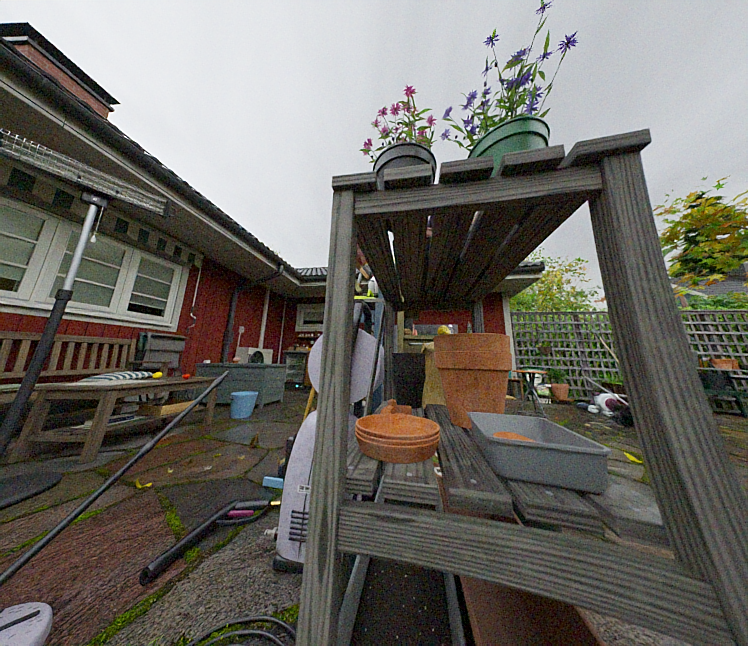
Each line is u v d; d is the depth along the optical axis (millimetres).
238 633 613
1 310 2255
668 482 235
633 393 261
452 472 317
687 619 213
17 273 2360
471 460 360
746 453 2338
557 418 3175
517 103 414
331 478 270
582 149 296
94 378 2499
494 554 238
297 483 790
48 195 2399
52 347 2505
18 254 2368
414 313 2584
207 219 3101
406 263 607
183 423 2449
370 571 495
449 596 428
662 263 262
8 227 2337
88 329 2731
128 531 967
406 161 425
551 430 407
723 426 3488
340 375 294
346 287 319
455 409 556
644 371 249
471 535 244
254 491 1204
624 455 1954
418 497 282
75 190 2644
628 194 283
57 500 1210
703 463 224
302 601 251
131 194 1703
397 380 774
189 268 3827
